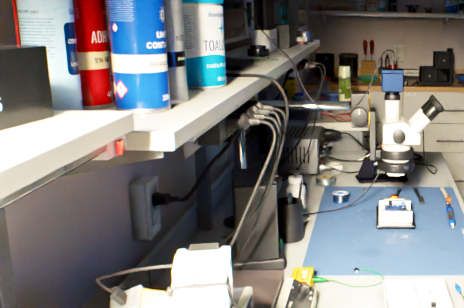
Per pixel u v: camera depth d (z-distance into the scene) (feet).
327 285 4.540
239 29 4.865
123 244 4.242
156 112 2.691
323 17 15.240
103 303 2.945
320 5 15.099
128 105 2.650
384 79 5.475
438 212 6.170
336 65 16.033
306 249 5.192
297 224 5.310
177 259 2.067
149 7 2.597
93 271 3.793
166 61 2.722
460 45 16.085
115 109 2.768
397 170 5.590
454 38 16.038
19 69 1.823
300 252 5.127
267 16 5.924
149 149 2.331
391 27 15.894
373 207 6.278
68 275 3.484
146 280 4.319
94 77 2.704
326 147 7.845
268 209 4.616
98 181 3.854
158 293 2.227
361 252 5.137
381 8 15.179
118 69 2.628
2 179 1.376
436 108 5.485
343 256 5.047
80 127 1.833
